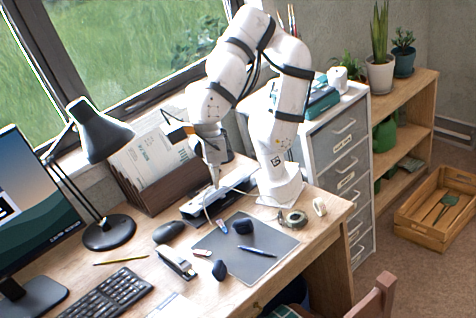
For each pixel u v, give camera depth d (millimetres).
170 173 1376
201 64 1582
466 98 2592
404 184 2474
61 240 1209
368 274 2169
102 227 1329
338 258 1581
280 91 1064
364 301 913
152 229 1366
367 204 1966
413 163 2537
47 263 1312
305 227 1305
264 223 1329
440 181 2464
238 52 1022
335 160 1624
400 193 2455
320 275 1765
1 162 1006
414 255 2220
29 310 1181
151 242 1327
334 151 1595
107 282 1202
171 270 1244
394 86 2059
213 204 1397
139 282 1196
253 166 1530
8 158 1014
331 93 1479
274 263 1219
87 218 1423
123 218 1374
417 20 2329
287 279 1312
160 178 1359
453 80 2567
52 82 1240
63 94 1279
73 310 1152
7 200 1055
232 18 1596
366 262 2221
